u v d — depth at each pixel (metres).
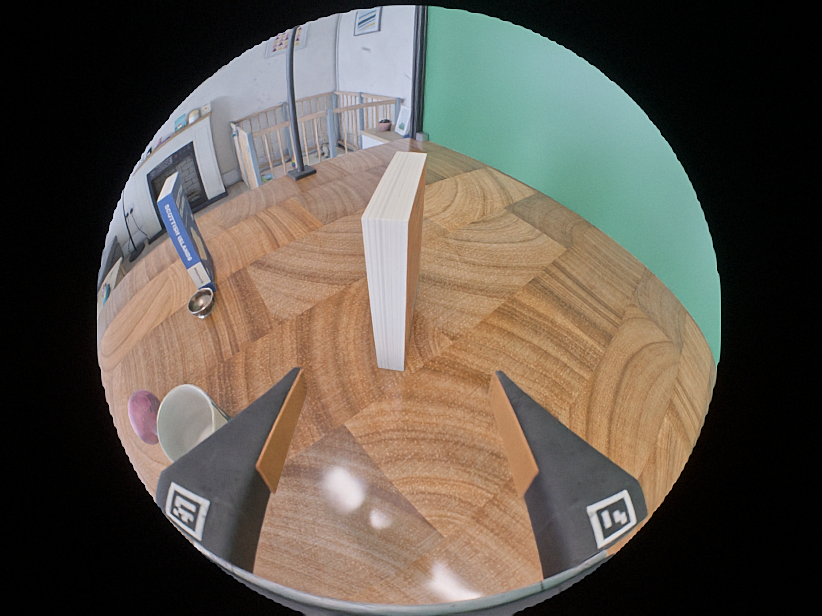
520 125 0.557
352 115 2.230
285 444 0.097
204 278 0.372
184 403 0.210
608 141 0.403
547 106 0.465
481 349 0.353
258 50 1.169
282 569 0.180
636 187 0.412
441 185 0.610
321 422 0.291
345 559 0.201
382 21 1.144
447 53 0.533
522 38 0.335
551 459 0.078
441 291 0.410
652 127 0.250
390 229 0.182
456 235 0.492
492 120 0.606
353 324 0.371
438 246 0.471
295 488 0.244
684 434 0.248
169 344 0.336
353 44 1.553
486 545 0.212
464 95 0.611
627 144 0.366
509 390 0.113
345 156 0.722
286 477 0.250
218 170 1.850
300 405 0.118
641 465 0.242
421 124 0.787
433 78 0.636
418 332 0.366
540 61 0.374
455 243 0.478
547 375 0.331
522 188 0.633
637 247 0.487
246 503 0.061
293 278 0.420
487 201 0.575
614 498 0.056
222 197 2.032
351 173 0.645
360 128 2.136
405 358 0.328
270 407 0.097
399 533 0.223
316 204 0.553
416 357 0.345
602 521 0.050
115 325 0.346
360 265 0.438
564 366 0.339
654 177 0.353
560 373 0.332
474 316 0.384
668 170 0.300
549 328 0.375
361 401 0.309
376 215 0.179
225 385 0.308
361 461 0.268
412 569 0.197
